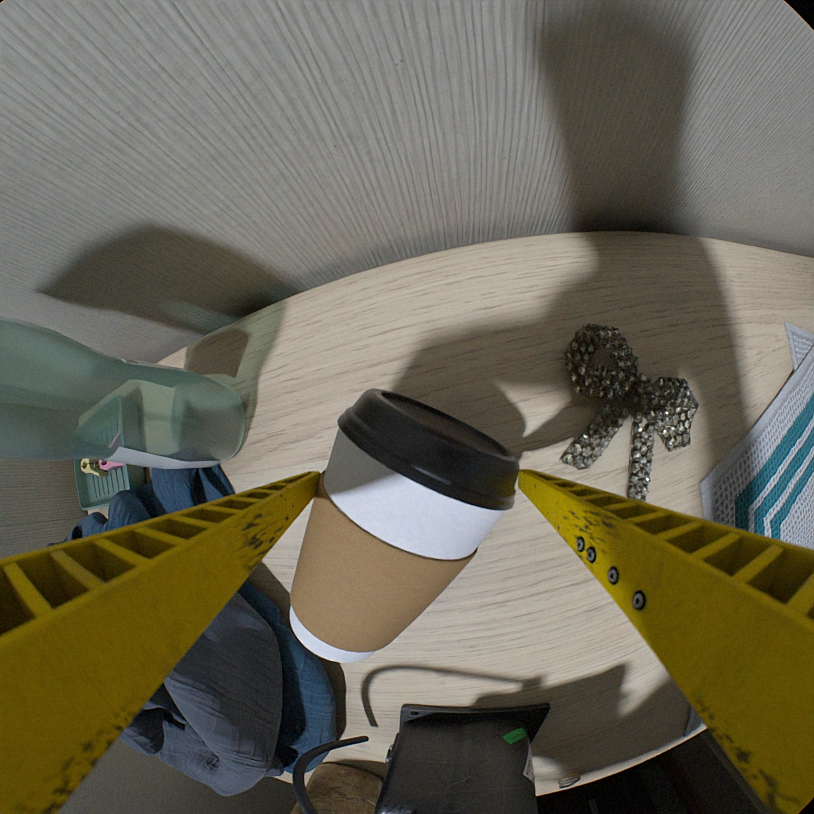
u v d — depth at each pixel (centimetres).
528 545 12.5
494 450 10.5
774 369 8.5
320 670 12.5
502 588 12.5
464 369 13.8
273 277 15.2
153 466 11.4
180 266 11.4
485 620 12.5
